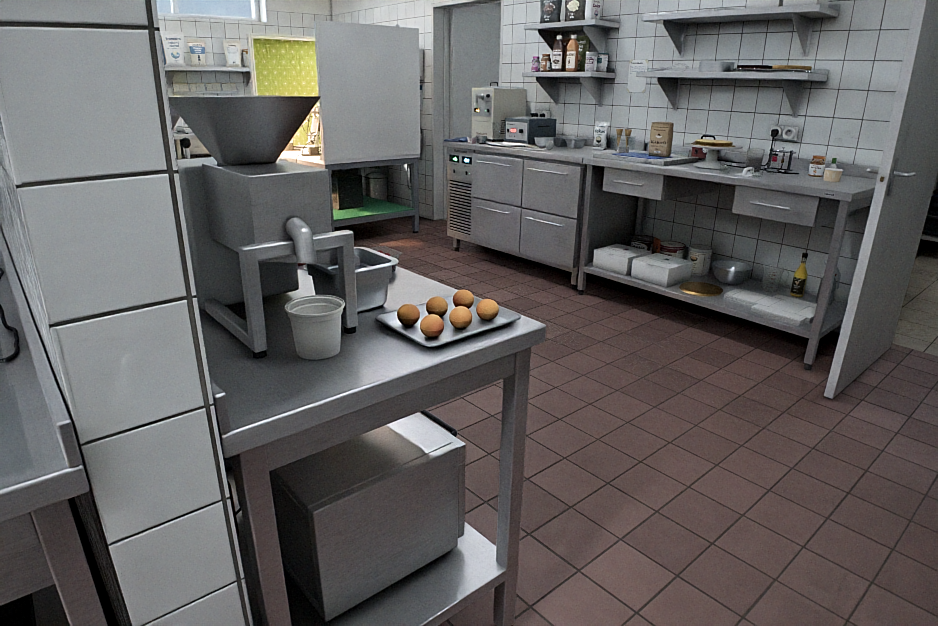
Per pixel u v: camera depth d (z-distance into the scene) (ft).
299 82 19.218
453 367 3.425
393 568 4.260
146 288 2.209
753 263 12.133
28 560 2.328
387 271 4.008
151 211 2.145
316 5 21.712
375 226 19.178
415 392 3.380
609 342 10.617
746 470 7.032
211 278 3.863
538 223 13.408
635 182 11.332
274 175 3.163
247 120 3.305
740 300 10.673
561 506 6.411
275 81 18.704
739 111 11.635
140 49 1.971
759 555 5.708
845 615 4.998
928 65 7.422
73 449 2.159
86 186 1.984
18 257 3.035
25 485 2.082
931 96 7.899
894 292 9.481
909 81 7.043
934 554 5.661
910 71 7.008
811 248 11.178
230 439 2.624
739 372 9.529
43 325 2.346
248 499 2.831
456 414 8.213
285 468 4.053
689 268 11.836
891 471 6.986
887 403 8.576
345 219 16.609
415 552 4.368
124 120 2.002
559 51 13.645
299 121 3.515
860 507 6.367
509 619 4.753
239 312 4.008
